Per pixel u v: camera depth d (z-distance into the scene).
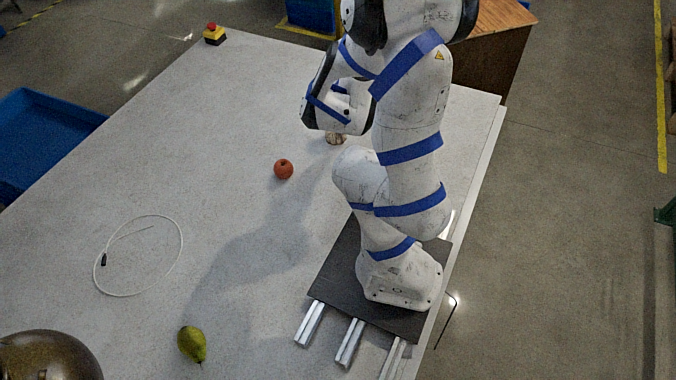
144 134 1.450
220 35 1.756
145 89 1.607
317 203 1.237
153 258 1.143
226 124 1.465
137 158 1.380
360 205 0.783
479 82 2.094
